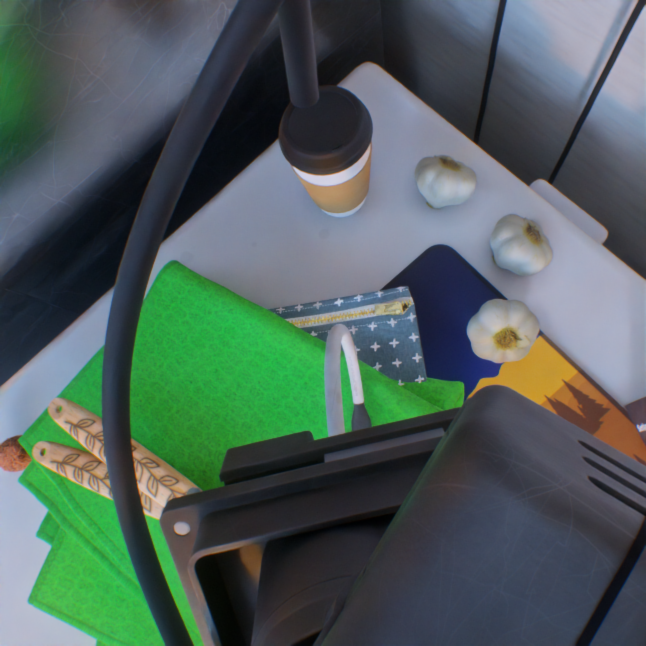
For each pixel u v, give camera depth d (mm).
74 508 412
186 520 176
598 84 478
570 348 436
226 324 425
